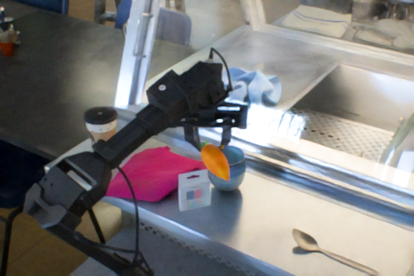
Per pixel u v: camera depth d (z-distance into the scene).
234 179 1.322
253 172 1.433
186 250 1.404
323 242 1.219
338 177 1.353
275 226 1.262
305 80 1.799
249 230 1.251
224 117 1.112
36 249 2.511
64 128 1.908
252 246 1.209
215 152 1.151
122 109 1.660
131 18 1.612
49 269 2.410
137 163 1.436
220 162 1.131
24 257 2.470
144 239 1.437
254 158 1.447
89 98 2.085
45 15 2.811
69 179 0.912
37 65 2.325
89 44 2.507
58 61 2.357
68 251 2.500
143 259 1.058
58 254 2.485
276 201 1.336
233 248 1.205
